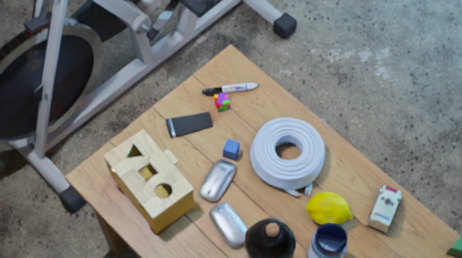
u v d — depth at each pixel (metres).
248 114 1.784
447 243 1.624
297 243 1.622
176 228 1.639
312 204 1.608
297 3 2.536
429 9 2.525
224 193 1.681
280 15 2.439
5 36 2.462
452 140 2.274
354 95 2.353
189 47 2.443
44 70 1.940
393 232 1.636
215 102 1.778
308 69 2.401
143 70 2.324
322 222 1.604
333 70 2.400
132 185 1.580
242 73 1.843
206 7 1.993
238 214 1.656
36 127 2.123
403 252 1.613
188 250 1.613
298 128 1.703
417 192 2.187
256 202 1.670
